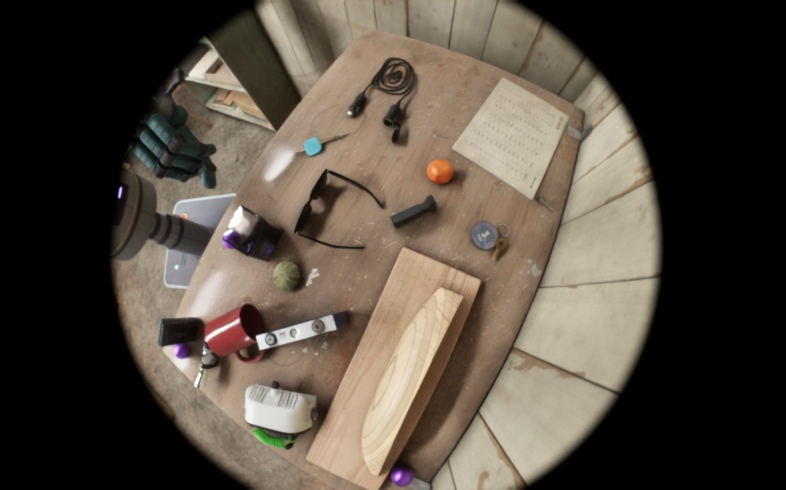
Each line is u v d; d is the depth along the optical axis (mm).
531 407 280
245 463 1151
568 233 418
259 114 1412
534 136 500
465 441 381
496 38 592
